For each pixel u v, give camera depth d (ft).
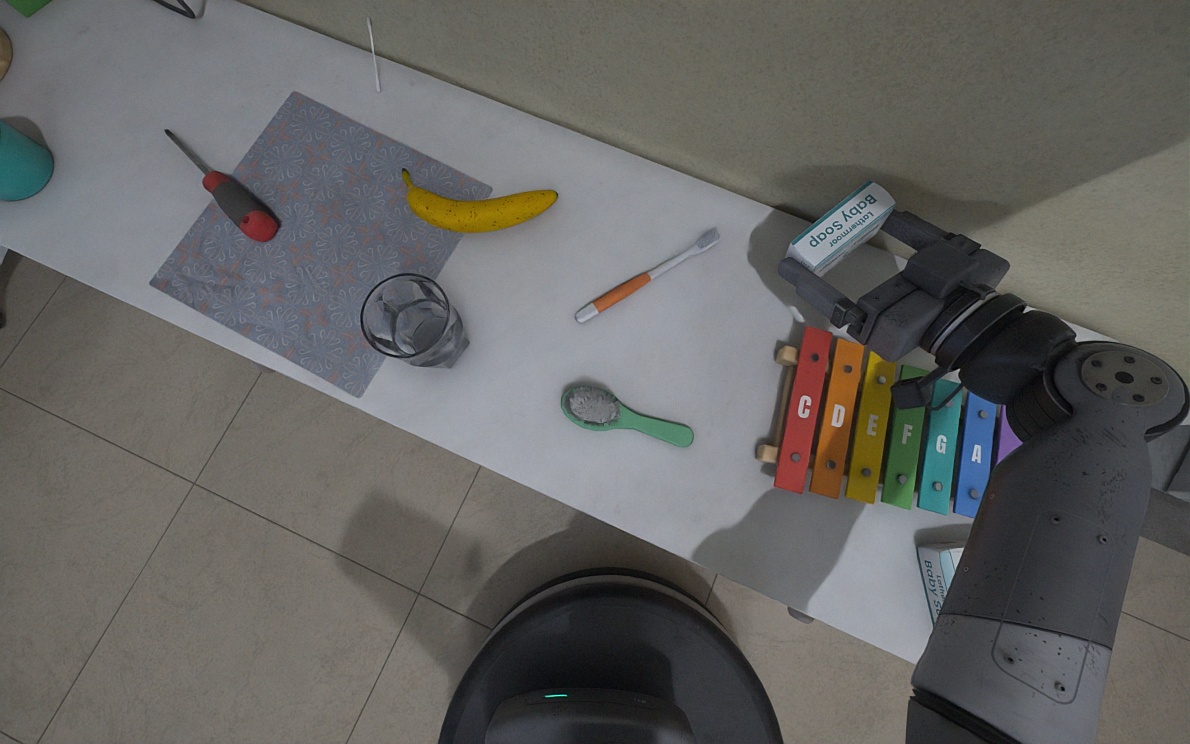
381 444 3.564
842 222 1.329
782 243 1.698
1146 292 1.430
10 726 3.172
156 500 3.479
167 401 3.633
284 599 3.337
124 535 3.427
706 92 1.421
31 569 3.379
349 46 1.876
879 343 1.238
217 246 1.693
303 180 1.748
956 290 1.163
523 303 1.650
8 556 3.397
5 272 3.855
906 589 1.456
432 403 1.577
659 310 1.645
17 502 3.476
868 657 3.259
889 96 1.200
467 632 3.292
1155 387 0.900
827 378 1.569
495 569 3.379
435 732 3.164
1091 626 0.771
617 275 1.672
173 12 1.910
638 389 1.587
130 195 1.738
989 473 1.529
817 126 1.370
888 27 1.056
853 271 1.675
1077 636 0.765
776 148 1.509
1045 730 0.715
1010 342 1.035
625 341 1.622
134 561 3.390
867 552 1.478
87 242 1.699
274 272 1.672
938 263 1.137
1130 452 0.870
